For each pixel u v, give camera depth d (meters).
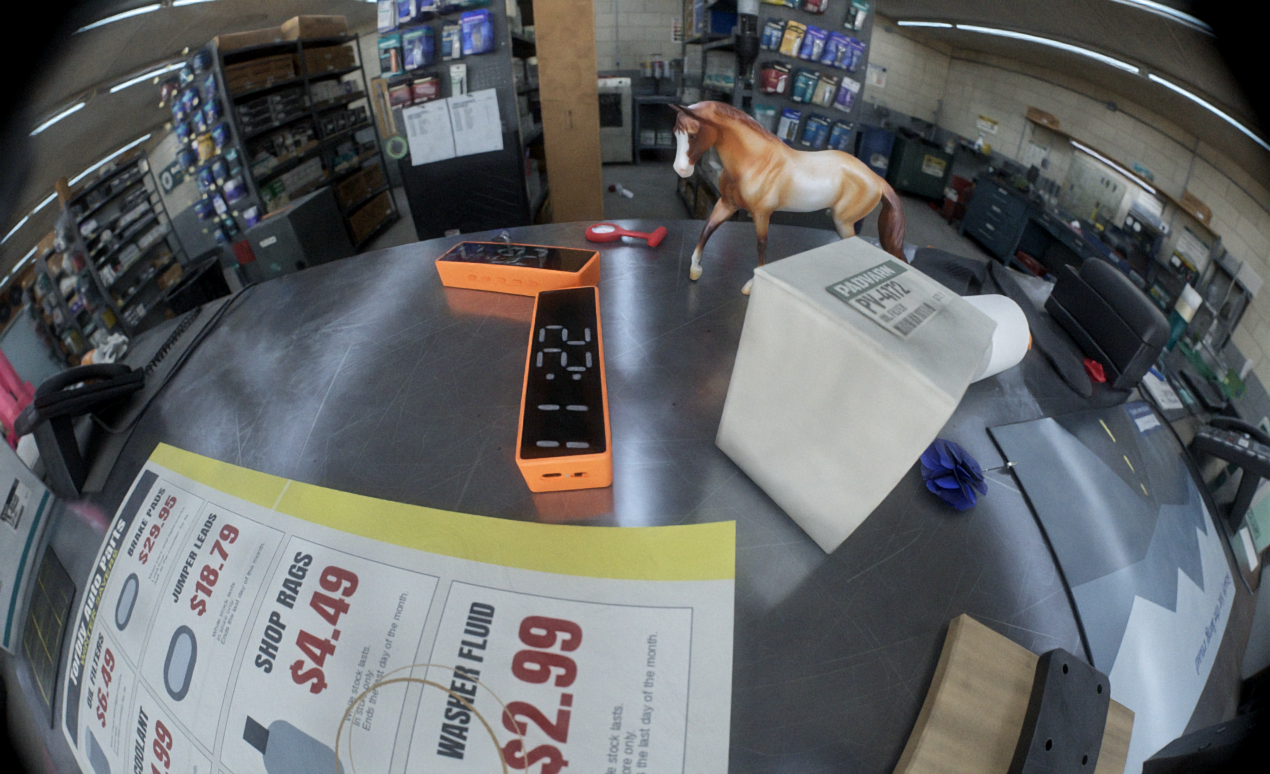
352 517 0.179
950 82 3.089
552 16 1.135
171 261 2.327
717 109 0.195
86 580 0.101
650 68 3.461
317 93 1.791
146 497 0.168
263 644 0.122
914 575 0.155
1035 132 2.119
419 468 0.204
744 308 0.300
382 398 0.241
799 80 1.290
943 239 3.212
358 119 2.417
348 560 0.161
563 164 1.701
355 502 0.186
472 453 0.211
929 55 2.928
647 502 0.190
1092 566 0.130
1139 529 0.132
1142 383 0.256
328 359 0.275
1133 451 0.183
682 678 0.131
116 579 0.112
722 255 0.362
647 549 0.167
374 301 0.331
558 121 1.534
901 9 2.155
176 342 0.341
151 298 2.128
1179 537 0.109
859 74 1.260
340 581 0.153
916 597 0.148
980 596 0.141
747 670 0.136
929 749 0.091
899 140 3.782
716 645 0.138
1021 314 0.209
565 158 1.679
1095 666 0.089
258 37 0.966
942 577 0.152
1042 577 0.139
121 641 0.085
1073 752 0.055
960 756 0.084
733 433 0.192
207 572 0.140
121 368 0.225
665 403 0.233
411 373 0.257
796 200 0.246
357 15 2.227
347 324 0.308
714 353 0.263
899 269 0.139
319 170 2.145
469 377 0.252
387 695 0.120
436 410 0.233
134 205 1.433
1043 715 0.075
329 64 1.768
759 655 0.140
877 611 0.147
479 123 1.327
